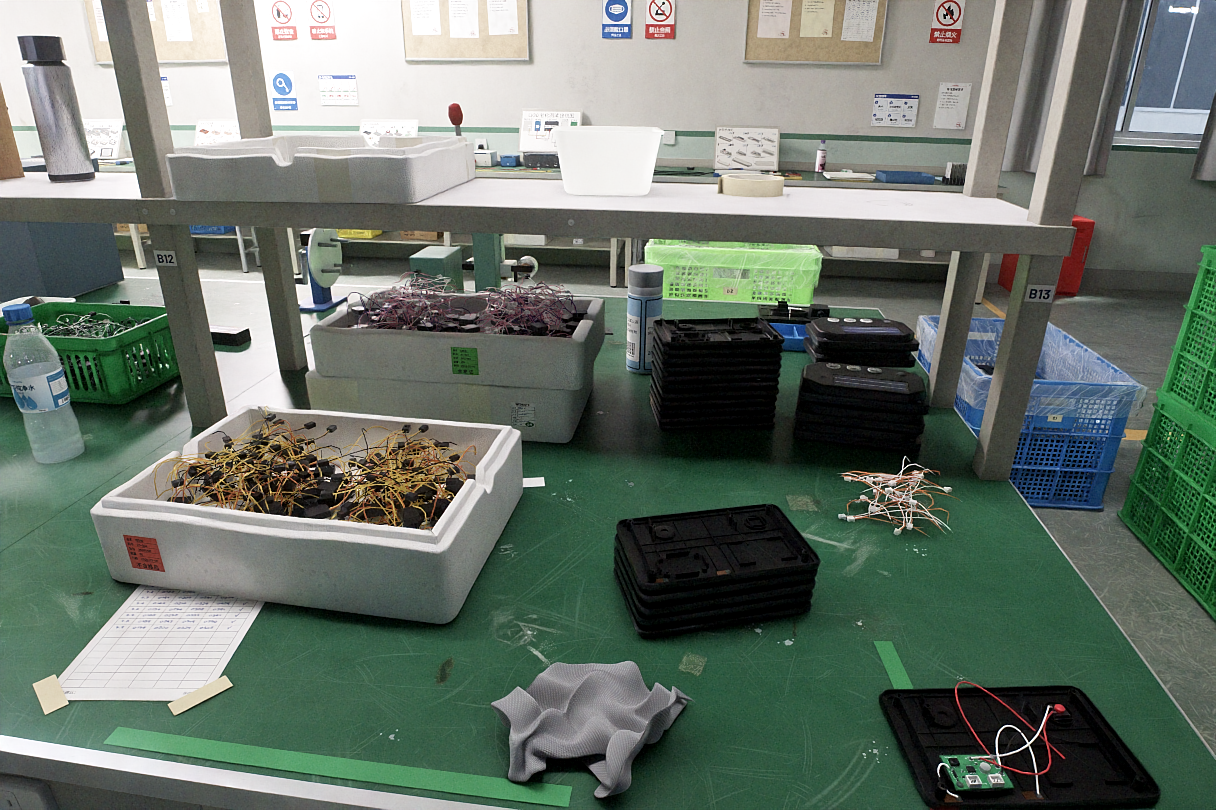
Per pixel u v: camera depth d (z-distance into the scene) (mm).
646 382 1347
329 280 1772
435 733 605
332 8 5147
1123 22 4485
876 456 1083
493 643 706
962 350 1214
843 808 544
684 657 692
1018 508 949
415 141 1214
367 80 5318
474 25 5077
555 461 1056
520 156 5384
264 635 709
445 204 958
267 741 592
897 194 1133
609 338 1583
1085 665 683
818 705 638
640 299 1328
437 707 631
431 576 704
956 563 835
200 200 983
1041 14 4546
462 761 579
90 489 961
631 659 689
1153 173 4919
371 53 5241
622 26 4975
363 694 642
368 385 1109
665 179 4667
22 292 1757
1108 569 2077
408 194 954
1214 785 558
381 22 5152
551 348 1046
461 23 5081
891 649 702
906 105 4950
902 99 4939
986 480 1018
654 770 574
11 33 5483
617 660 687
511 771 563
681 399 1159
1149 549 2171
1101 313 4613
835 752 591
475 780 562
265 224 992
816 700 643
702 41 4956
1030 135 4915
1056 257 894
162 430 1132
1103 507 2369
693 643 710
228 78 5429
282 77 5376
